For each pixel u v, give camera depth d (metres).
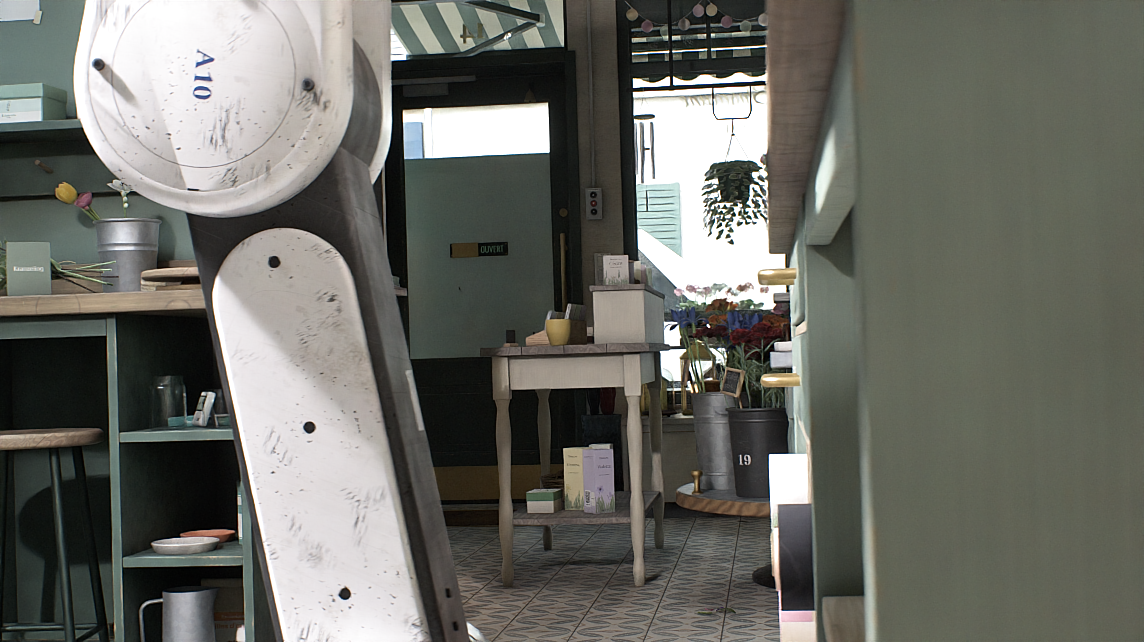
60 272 3.456
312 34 0.899
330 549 0.927
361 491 0.926
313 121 0.898
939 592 0.489
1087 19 0.486
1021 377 0.487
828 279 1.187
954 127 0.491
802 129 0.845
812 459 1.186
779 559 1.236
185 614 3.191
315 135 0.899
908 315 0.492
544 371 5.120
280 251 0.931
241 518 3.318
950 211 0.491
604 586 5.072
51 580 3.748
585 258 7.698
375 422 0.927
